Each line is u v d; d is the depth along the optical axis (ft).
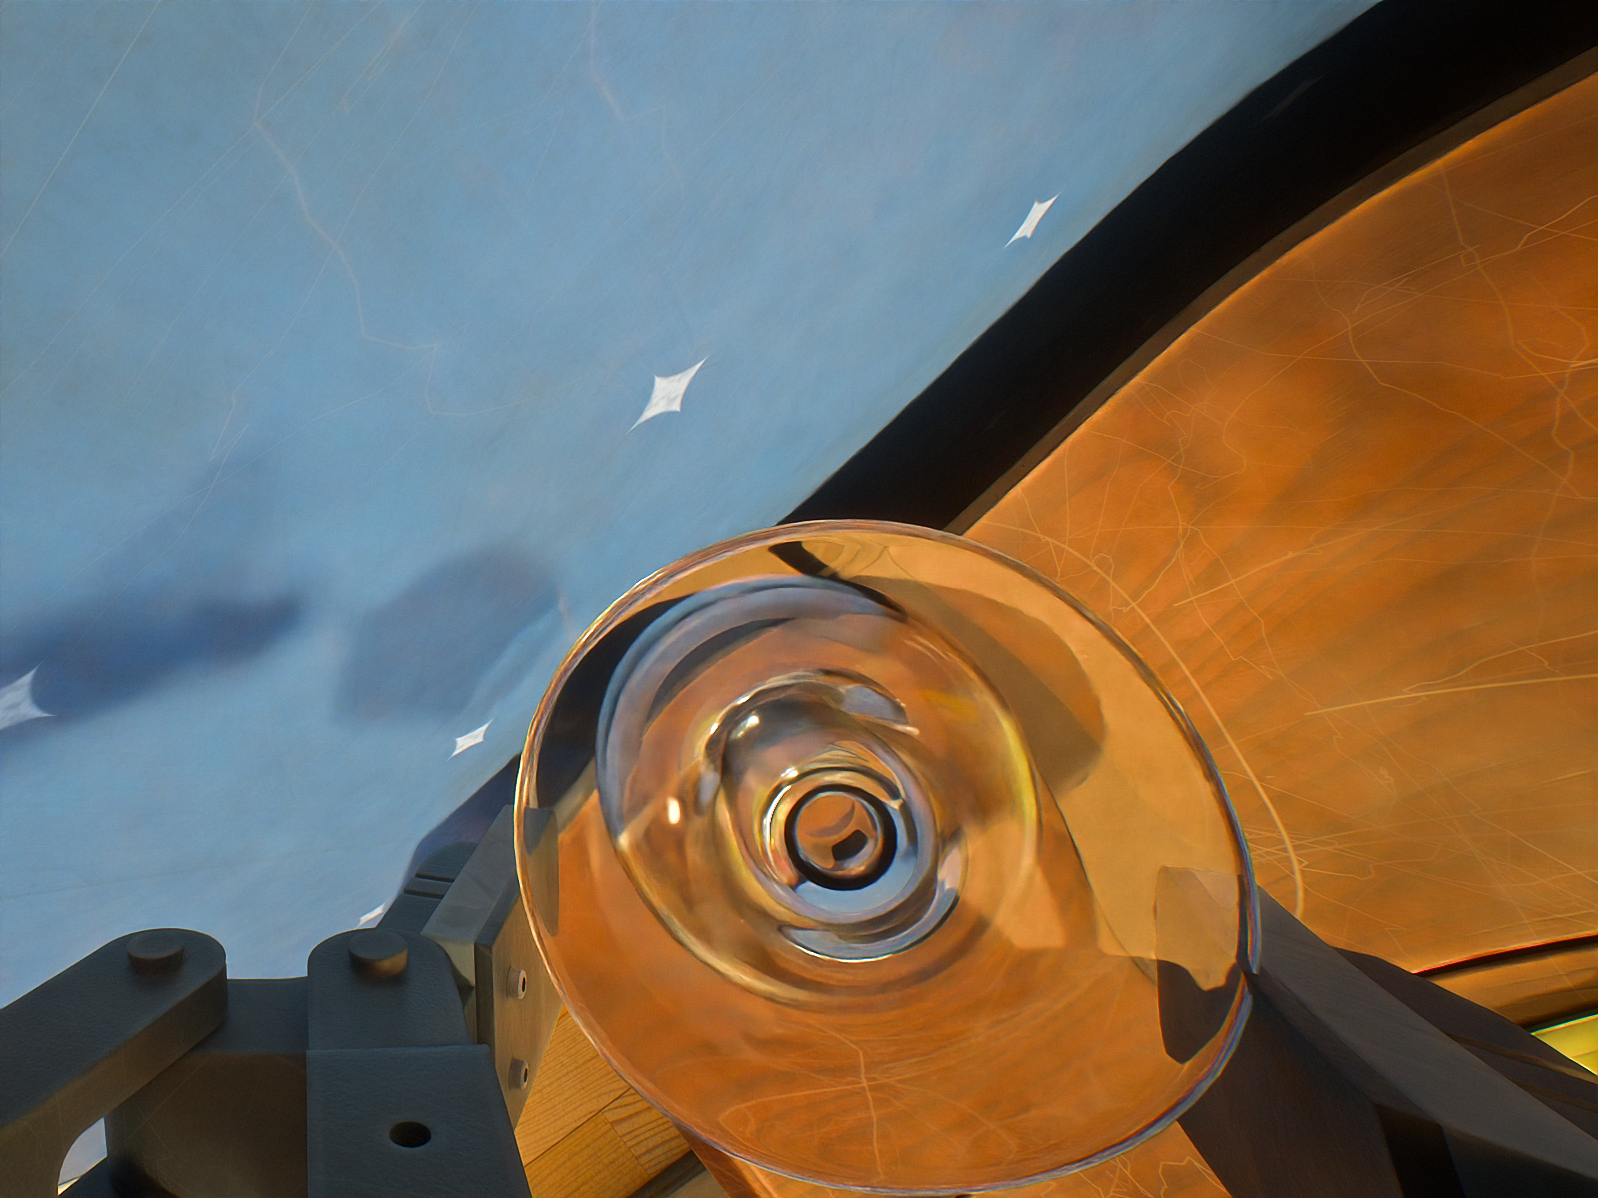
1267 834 1.096
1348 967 0.292
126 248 0.484
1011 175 1.074
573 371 0.825
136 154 0.450
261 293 0.557
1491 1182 0.244
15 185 0.428
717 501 1.289
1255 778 1.106
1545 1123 0.251
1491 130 1.140
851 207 0.900
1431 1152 0.246
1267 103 1.438
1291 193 2.025
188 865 1.150
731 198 0.769
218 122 0.462
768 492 1.390
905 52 0.761
